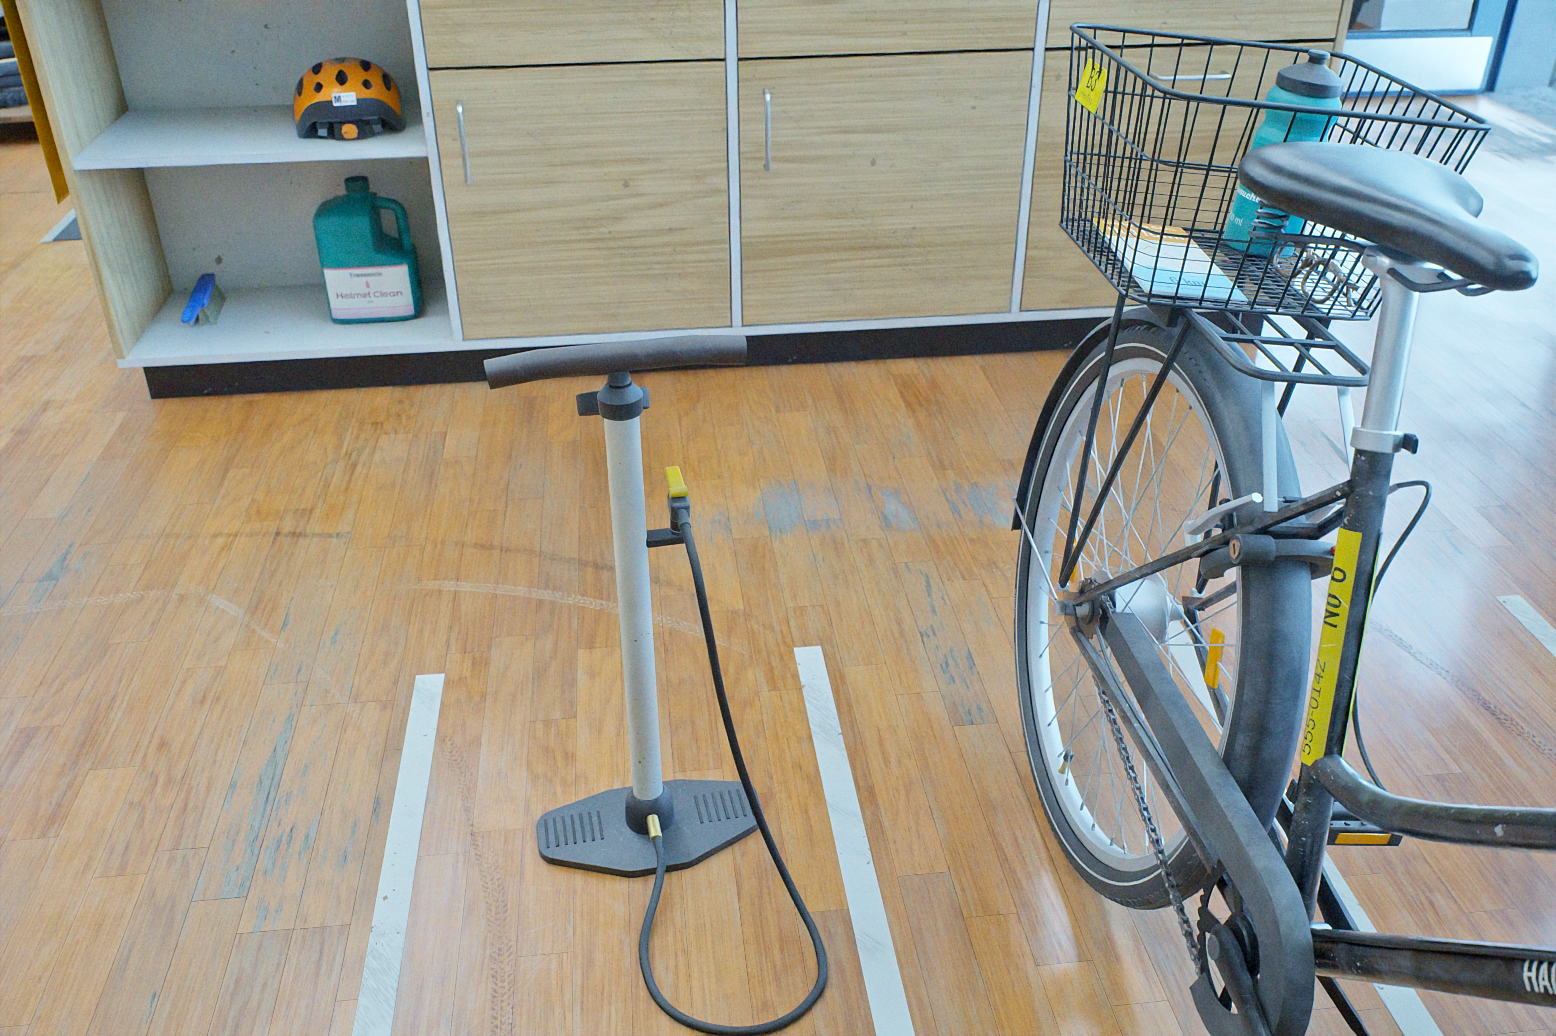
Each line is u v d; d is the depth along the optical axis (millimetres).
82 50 2526
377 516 2334
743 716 1869
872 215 2660
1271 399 1172
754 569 2184
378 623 2064
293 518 2331
